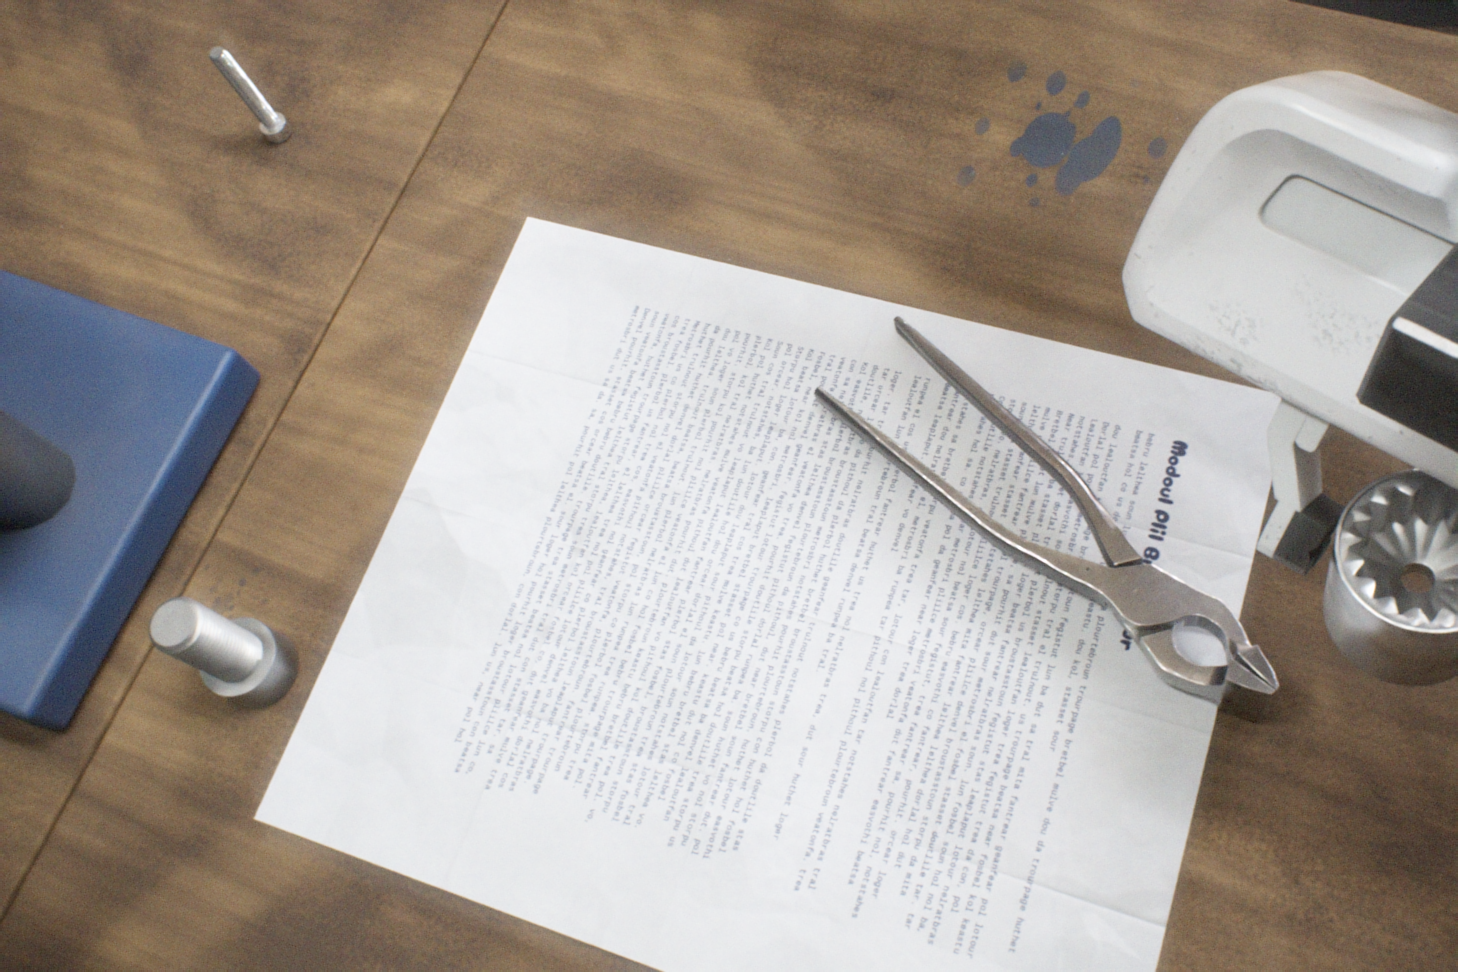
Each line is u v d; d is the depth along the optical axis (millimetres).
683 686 528
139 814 540
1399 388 286
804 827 503
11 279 609
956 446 550
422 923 510
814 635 529
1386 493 388
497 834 517
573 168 626
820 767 510
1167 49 607
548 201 622
